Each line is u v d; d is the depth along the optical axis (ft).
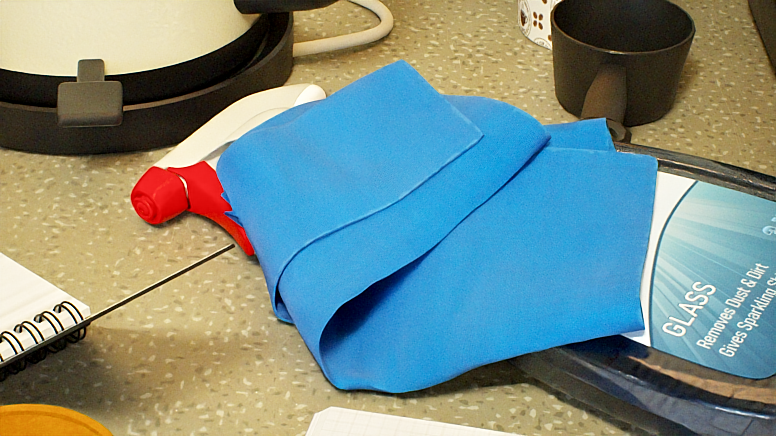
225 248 1.706
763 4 2.628
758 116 2.487
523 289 1.875
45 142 2.319
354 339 1.972
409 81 2.142
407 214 1.981
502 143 2.007
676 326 1.823
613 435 1.873
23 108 2.297
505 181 1.998
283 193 2.029
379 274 1.916
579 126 2.044
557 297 1.844
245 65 2.473
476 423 1.883
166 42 2.320
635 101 2.415
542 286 1.870
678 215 1.959
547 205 1.975
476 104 2.076
